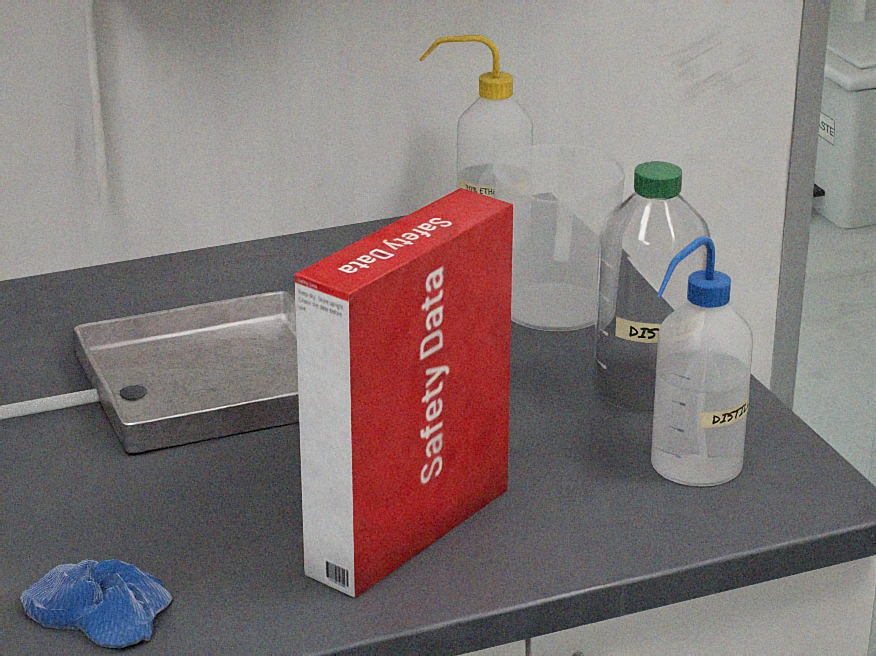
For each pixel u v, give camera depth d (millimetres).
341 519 1479
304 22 1977
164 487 1639
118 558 1549
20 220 1955
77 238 1986
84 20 1871
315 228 2080
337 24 1991
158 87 1950
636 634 1593
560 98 2122
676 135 2196
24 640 1456
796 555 1578
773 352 2376
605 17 2100
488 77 1989
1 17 1862
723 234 2277
